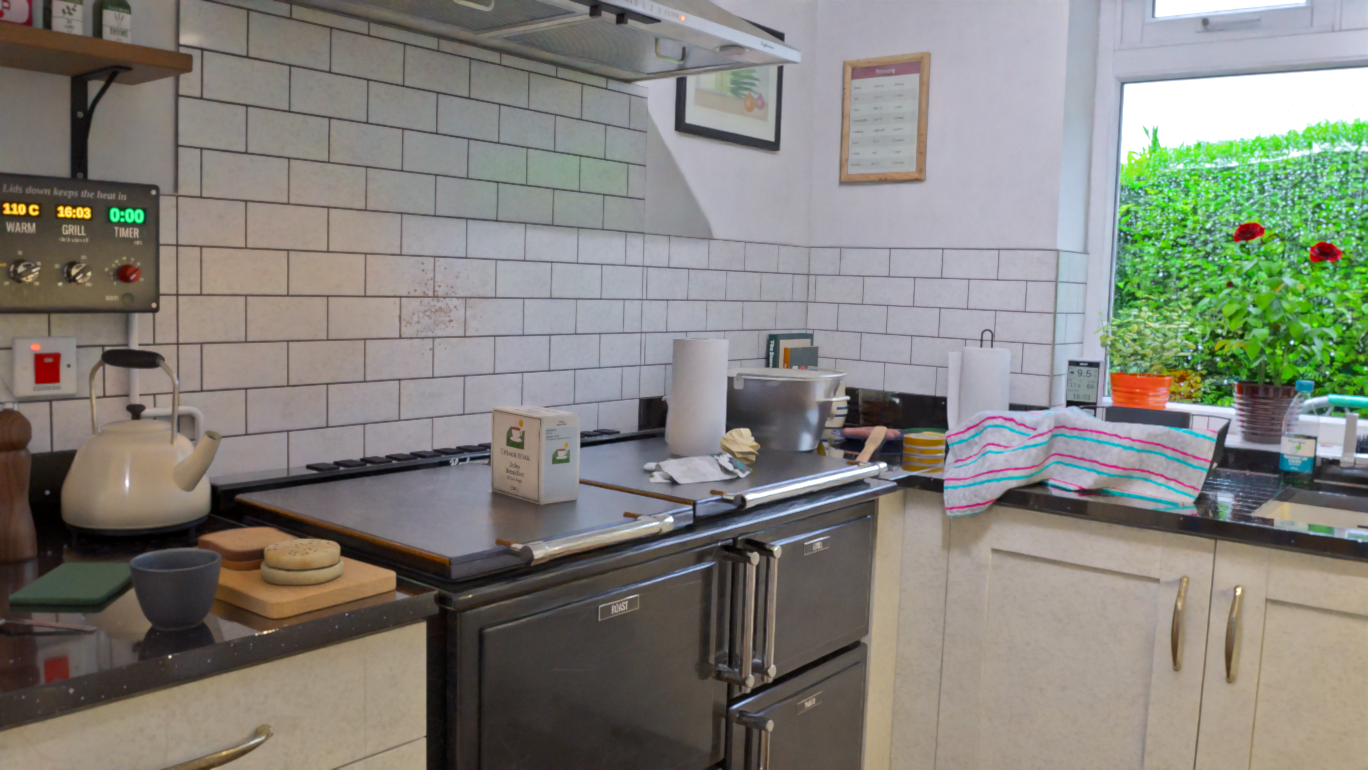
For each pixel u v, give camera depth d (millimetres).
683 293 2645
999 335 2727
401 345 2013
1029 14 2643
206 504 1527
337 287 1896
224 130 1709
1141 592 1969
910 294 2877
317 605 1193
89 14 1540
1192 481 2002
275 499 1607
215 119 1695
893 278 2906
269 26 1752
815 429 2461
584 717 1502
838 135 3000
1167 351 2589
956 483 2149
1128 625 1986
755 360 2905
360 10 1836
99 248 1514
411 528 1457
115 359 1496
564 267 2325
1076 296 2744
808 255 3065
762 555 1763
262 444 1808
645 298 2538
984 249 2742
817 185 3051
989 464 2102
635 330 2520
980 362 2581
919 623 2250
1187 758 1921
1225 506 1967
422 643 1301
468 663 1339
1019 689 2126
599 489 1776
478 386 2166
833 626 2019
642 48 2097
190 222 1679
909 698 2272
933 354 2844
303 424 1865
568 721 1477
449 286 2088
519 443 1669
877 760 2264
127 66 1444
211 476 1741
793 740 1943
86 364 1573
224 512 1657
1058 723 2079
